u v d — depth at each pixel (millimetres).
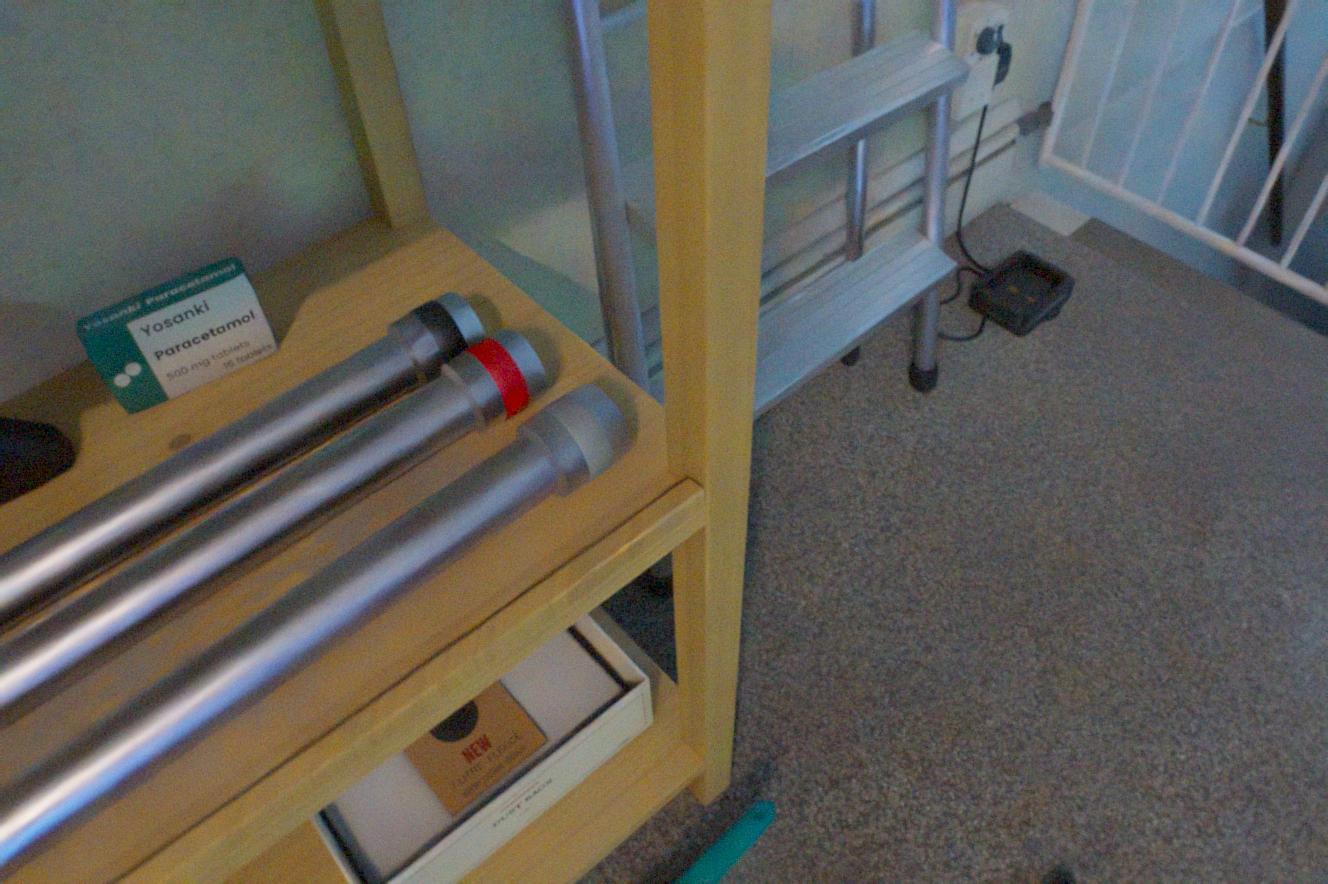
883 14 930
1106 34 1338
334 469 420
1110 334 1142
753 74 293
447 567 405
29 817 311
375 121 548
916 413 1057
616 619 883
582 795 667
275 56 534
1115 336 1139
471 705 661
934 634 861
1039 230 1295
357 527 435
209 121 528
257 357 517
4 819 308
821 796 758
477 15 615
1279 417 1036
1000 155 1257
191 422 487
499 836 626
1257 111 2252
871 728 799
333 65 533
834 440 1032
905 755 780
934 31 790
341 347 525
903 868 714
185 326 477
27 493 454
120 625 372
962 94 983
